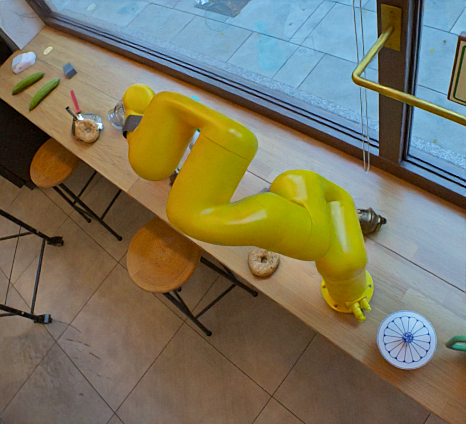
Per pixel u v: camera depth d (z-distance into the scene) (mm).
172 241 1468
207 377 1786
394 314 830
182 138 597
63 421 1889
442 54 2174
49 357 2075
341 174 1096
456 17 2264
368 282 937
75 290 2215
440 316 864
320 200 648
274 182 679
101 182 2520
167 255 1449
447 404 784
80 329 2094
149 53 1509
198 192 538
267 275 1022
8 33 1890
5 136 2327
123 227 2306
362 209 971
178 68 1416
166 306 2004
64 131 1546
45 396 1979
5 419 1987
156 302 2030
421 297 895
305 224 597
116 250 2250
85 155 1443
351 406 1559
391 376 842
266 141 1221
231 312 1889
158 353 1906
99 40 1676
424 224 966
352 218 713
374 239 989
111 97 1550
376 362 864
